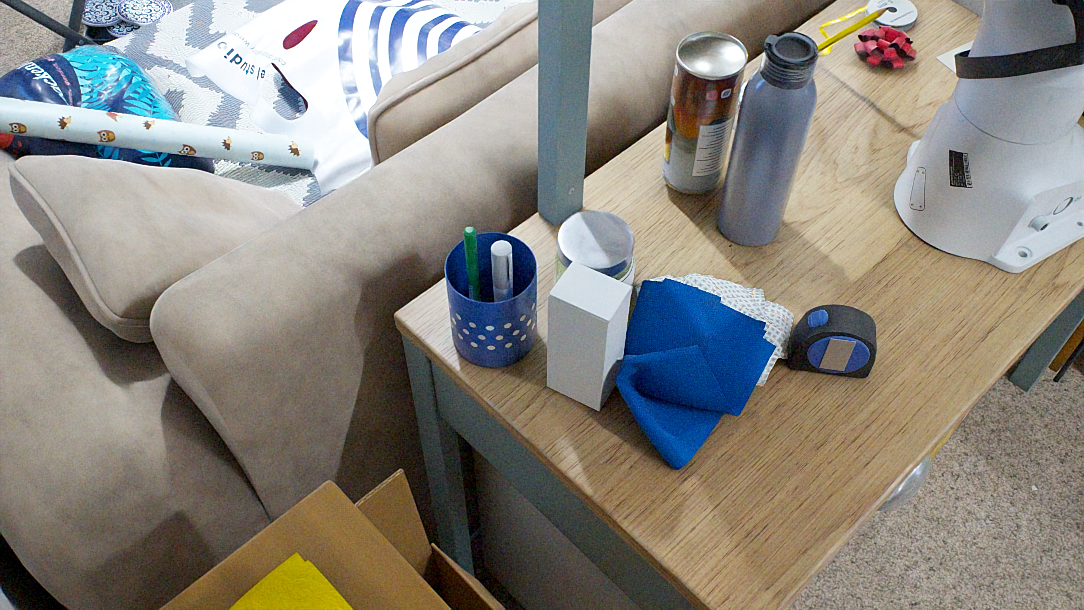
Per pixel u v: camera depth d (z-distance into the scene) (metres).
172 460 0.998
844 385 0.934
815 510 0.860
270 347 0.928
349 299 0.969
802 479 0.877
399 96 1.162
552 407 0.918
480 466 1.306
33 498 0.979
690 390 0.881
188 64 1.598
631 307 0.985
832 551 0.839
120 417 0.999
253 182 1.469
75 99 1.432
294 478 1.085
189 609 0.324
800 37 0.879
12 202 1.213
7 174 1.262
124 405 1.010
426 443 1.158
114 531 0.979
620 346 0.883
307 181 1.474
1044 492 1.703
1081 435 1.769
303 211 1.009
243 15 1.681
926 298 0.995
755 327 0.916
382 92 1.167
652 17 1.176
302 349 0.953
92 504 0.968
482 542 1.515
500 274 0.862
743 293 0.971
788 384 0.935
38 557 0.984
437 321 0.973
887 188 1.082
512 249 0.920
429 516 1.435
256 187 1.336
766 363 0.903
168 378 1.053
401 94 1.163
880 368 0.946
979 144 0.941
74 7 1.744
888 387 0.934
